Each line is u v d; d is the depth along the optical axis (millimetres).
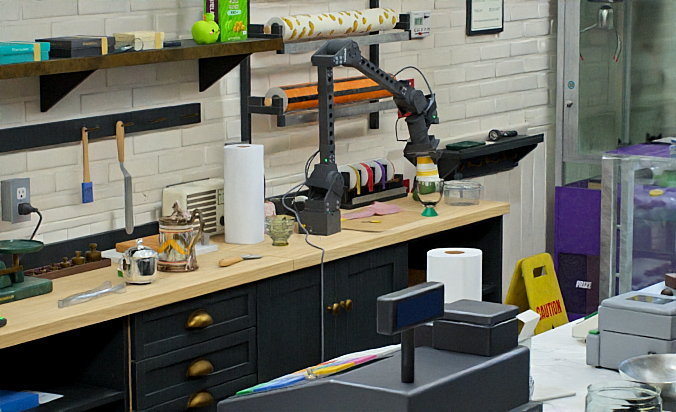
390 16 6170
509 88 7136
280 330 5252
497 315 3196
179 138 5557
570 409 3650
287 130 5995
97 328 4771
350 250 5444
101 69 5243
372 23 6085
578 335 4192
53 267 4967
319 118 5586
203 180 5588
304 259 5259
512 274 7272
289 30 5719
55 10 5074
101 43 4951
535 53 7273
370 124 6357
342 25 5947
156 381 4827
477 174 6950
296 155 6040
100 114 5264
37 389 4764
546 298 6910
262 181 5449
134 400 4762
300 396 3074
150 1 5389
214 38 5324
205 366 4938
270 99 5718
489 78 7007
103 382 4784
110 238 5304
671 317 3840
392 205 6049
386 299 2943
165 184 5514
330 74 5561
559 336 4267
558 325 6943
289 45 5687
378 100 6341
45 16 5046
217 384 5041
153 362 4798
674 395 3627
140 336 4746
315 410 3061
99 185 5286
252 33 5708
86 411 4830
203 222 4973
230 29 5437
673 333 3853
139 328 4741
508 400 3222
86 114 5217
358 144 6324
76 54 4873
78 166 5208
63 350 4847
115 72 5293
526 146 7125
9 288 4669
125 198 5286
